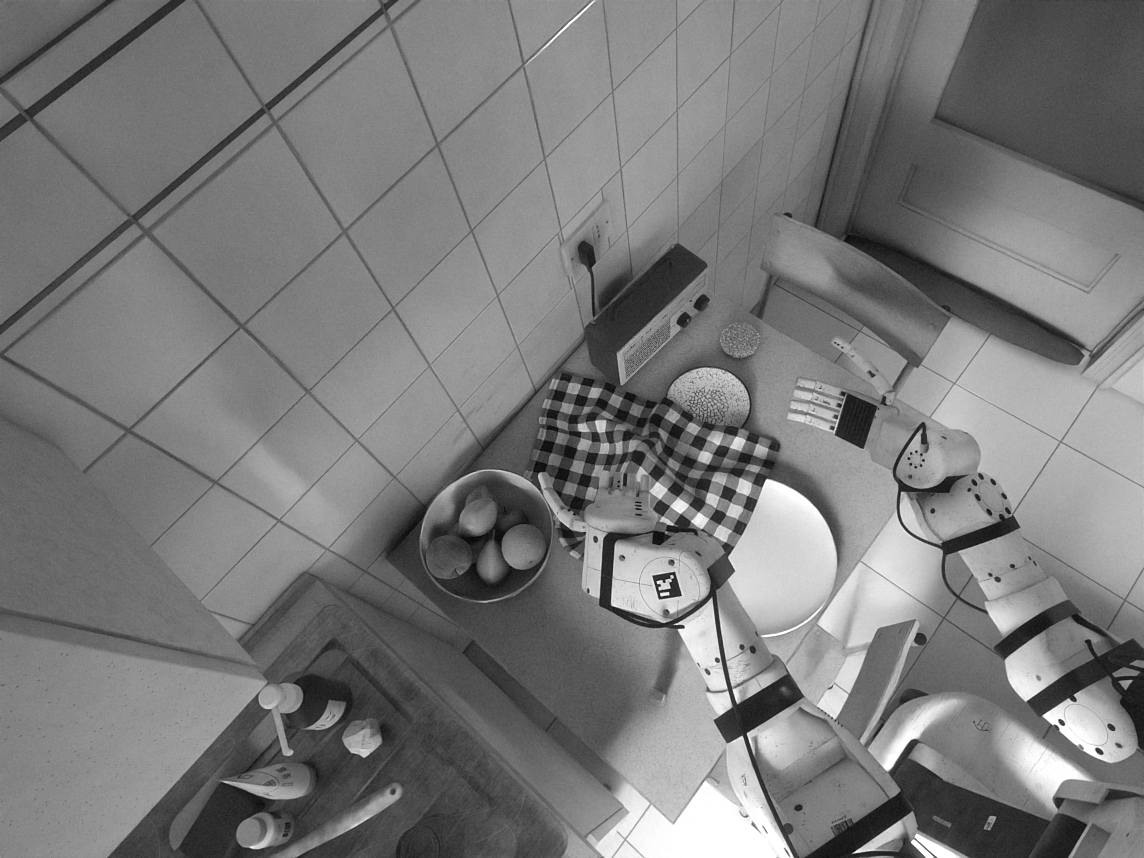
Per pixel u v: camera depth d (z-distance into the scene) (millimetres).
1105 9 1444
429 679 1133
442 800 1000
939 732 1408
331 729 1058
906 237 2213
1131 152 1615
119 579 510
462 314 1080
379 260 882
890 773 1530
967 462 1023
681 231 1528
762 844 1696
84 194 584
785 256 1492
